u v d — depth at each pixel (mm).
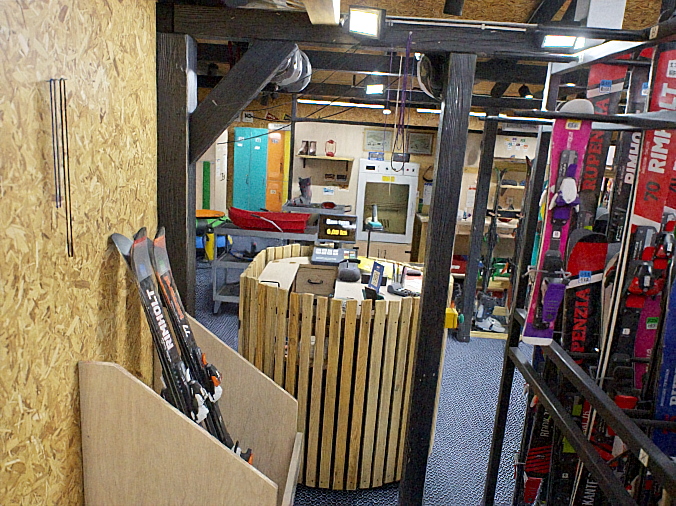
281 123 9508
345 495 2750
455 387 4047
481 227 4743
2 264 1173
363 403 2606
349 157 7000
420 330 2170
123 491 1627
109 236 1686
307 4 1618
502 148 6899
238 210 5298
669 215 1816
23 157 1219
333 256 3435
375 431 2668
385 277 2978
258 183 9249
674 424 1310
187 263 2136
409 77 6103
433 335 2171
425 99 4516
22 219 1233
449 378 4202
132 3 1725
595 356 1719
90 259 1573
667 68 1347
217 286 6189
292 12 1915
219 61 4119
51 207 1348
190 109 2028
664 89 1357
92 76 1504
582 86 4061
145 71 1869
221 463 1592
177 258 2128
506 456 3189
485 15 3604
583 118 1355
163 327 1772
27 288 1272
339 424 2588
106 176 1635
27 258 1263
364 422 2631
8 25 1134
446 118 1976
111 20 1591
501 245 7186
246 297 2745
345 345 2494
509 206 6733
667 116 1184
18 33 1169
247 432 2215
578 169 1408
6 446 1237
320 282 3373
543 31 1358
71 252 1383
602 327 1726
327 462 2638
